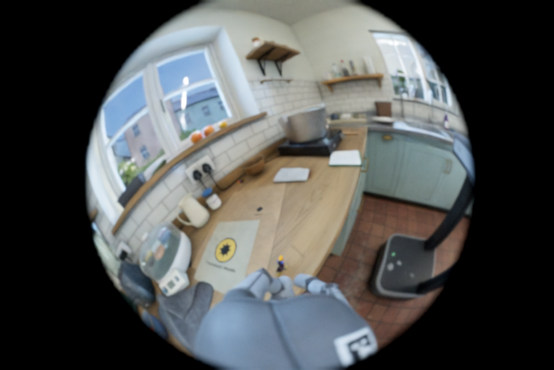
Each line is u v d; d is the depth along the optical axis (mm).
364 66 643
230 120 789
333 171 410
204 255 270
